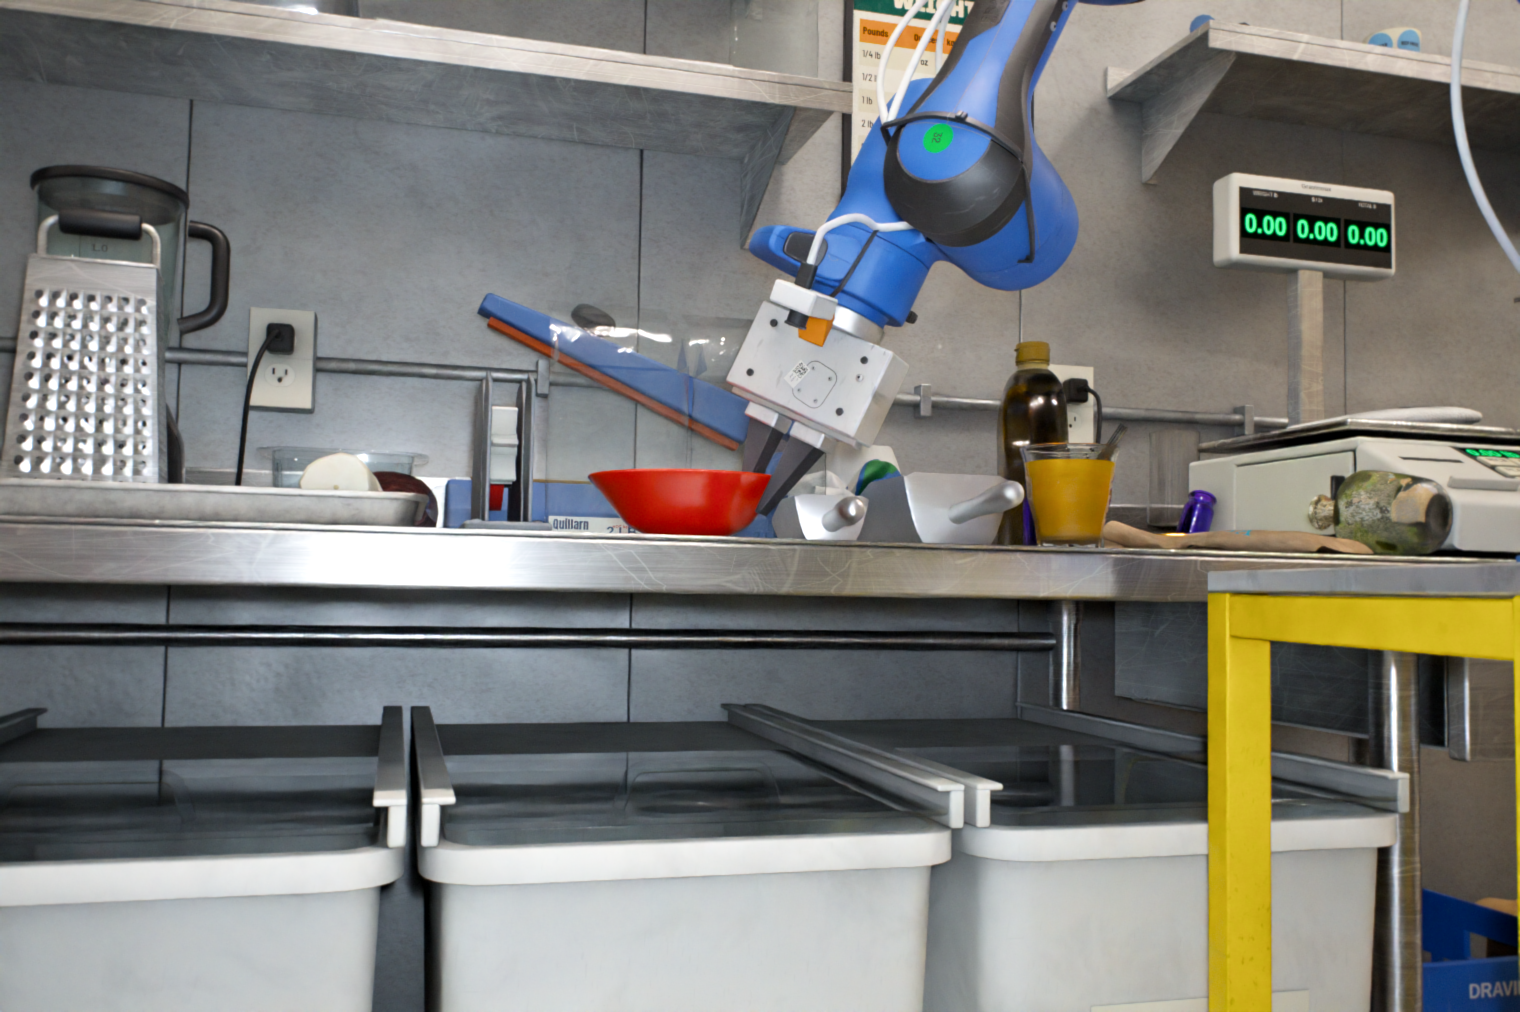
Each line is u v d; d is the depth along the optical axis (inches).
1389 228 69.25
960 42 34.30
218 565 33.50
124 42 54.19
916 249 37.89
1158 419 72.73
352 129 62.48
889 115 34.72
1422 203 79.56
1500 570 25.11
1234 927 36.60
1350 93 72.39
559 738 56.52
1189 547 46.15
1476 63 68.87
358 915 34.40
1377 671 45.47
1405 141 79.46
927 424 69.82
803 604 67.38
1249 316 75.73
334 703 60.86
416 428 62.54
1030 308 71.88
